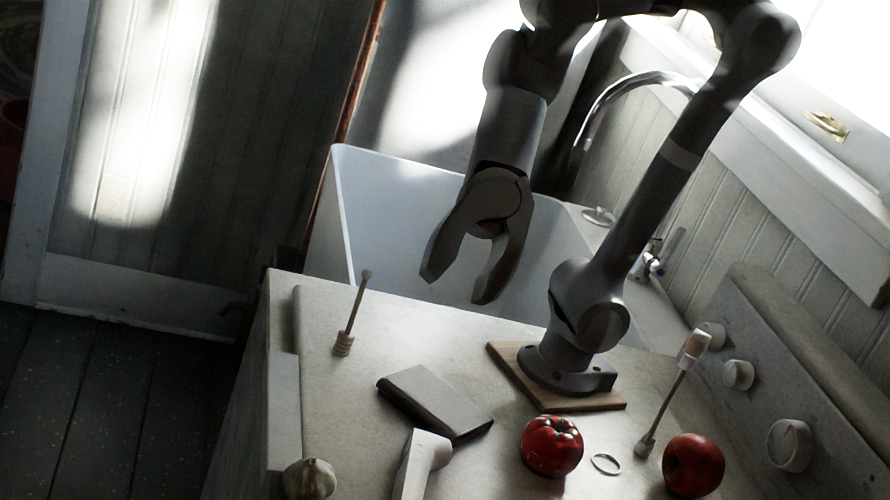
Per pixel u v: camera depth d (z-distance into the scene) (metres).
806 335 1.274
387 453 1.033
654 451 1.206
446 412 1.102
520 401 1.205
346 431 1.042
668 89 1.953
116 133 2.528
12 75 3.937
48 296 2.697
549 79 1.044
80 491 2.186
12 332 2.582
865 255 1.335
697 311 1.708
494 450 1.099
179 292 2.744
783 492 1.213
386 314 1.283
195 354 2.739
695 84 1.771
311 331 1.189
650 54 2.063
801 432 1.181
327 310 1.244
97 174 2.571
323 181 1.924
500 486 1.047
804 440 1.176
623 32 2.256
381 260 2.044
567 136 2.430
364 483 0.980
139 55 2.446
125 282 2.708
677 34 2.013
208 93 2.511
